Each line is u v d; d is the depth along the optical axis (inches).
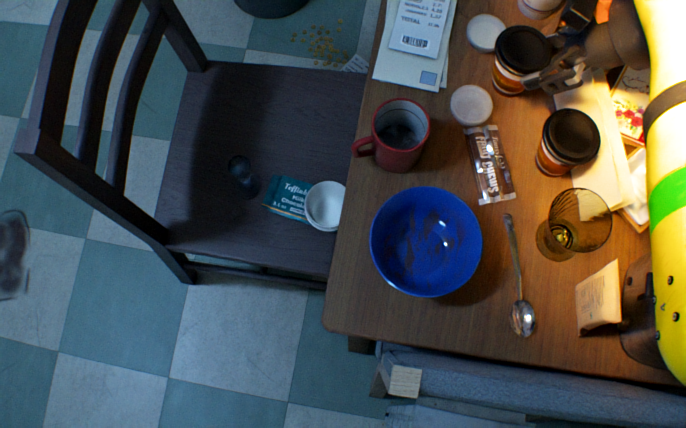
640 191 40.10
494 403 32.10
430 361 33.65
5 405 66.33
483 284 39.61
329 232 52.46
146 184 72.44
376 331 38.97
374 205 40.89
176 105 74.79
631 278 37.87
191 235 52.47
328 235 52.40
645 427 32.15
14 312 68.90
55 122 36.08
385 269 38.66
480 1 44.49
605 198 38.19
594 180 39.10
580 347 38.59
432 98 42.65
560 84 35.71
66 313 68.88
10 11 78.54
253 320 68.65
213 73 56.02
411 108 39.22
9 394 66.64
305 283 61.30
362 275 39.81
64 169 36.74
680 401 31.87
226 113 55.07
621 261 39.88
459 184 41.19
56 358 67.65
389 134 41.79
